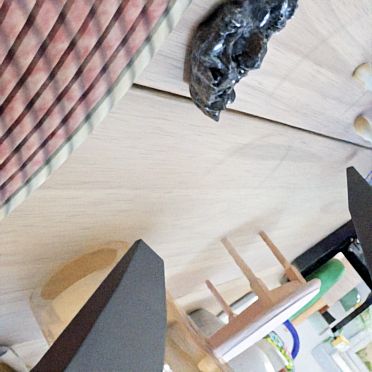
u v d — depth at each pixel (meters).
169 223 0.290
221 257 0.426
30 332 0.294
